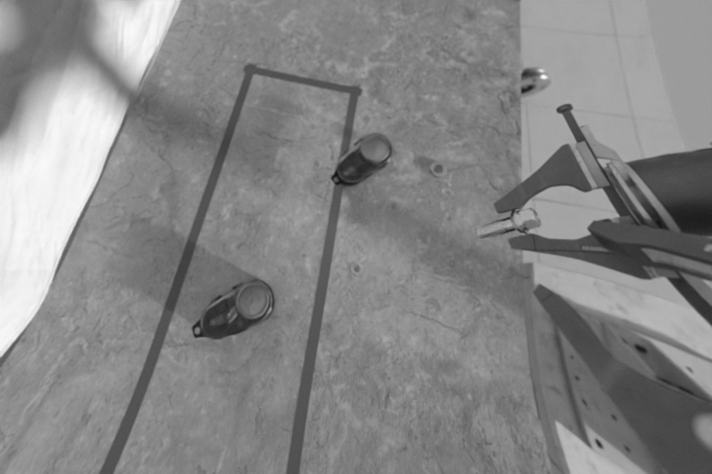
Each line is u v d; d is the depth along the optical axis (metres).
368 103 0.772
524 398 0.579
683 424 0.227
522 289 0.633
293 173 0.712
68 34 0.575
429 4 0.873
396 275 0.641
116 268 0.646
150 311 0.620
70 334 0.609
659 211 0.302
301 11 0.866
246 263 0.649
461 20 0.855
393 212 0.683
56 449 0.564
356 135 0.743
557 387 0.827
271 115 0.761
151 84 0.789
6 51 0.485
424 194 0.696
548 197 1.456
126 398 0.576
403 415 0.566
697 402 0.229
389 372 0.586
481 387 0.581
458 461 0.552
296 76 0.797
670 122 1.582
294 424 0.561
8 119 0.500
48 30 0.539
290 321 0.614
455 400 0.574
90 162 0.679
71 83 0.601
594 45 1.733
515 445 0.561
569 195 1.459
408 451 0.553
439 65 0.808
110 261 0.650
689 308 0.896
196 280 0.638
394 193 0.697
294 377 0.584
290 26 0.850
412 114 0.762
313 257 0.653
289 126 0.751
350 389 0.578
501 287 0.634
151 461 0.553
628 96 1.629
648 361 0.842
